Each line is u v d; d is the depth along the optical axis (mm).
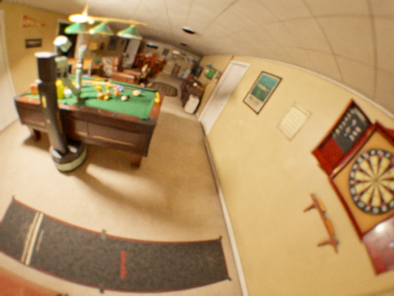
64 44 351
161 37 3512
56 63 384
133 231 1075
